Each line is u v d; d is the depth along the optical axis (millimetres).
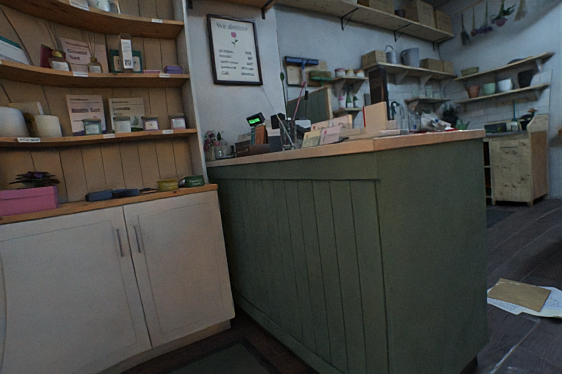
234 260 1646
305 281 1068
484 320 1086
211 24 1809
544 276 1730
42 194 1104
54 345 1135
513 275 1768
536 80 3528
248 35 1952
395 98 3848
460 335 980
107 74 1318
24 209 1083
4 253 1057
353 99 3279
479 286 1050
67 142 1271
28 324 1098
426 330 854
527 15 3564
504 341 1228
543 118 3397
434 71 3915
